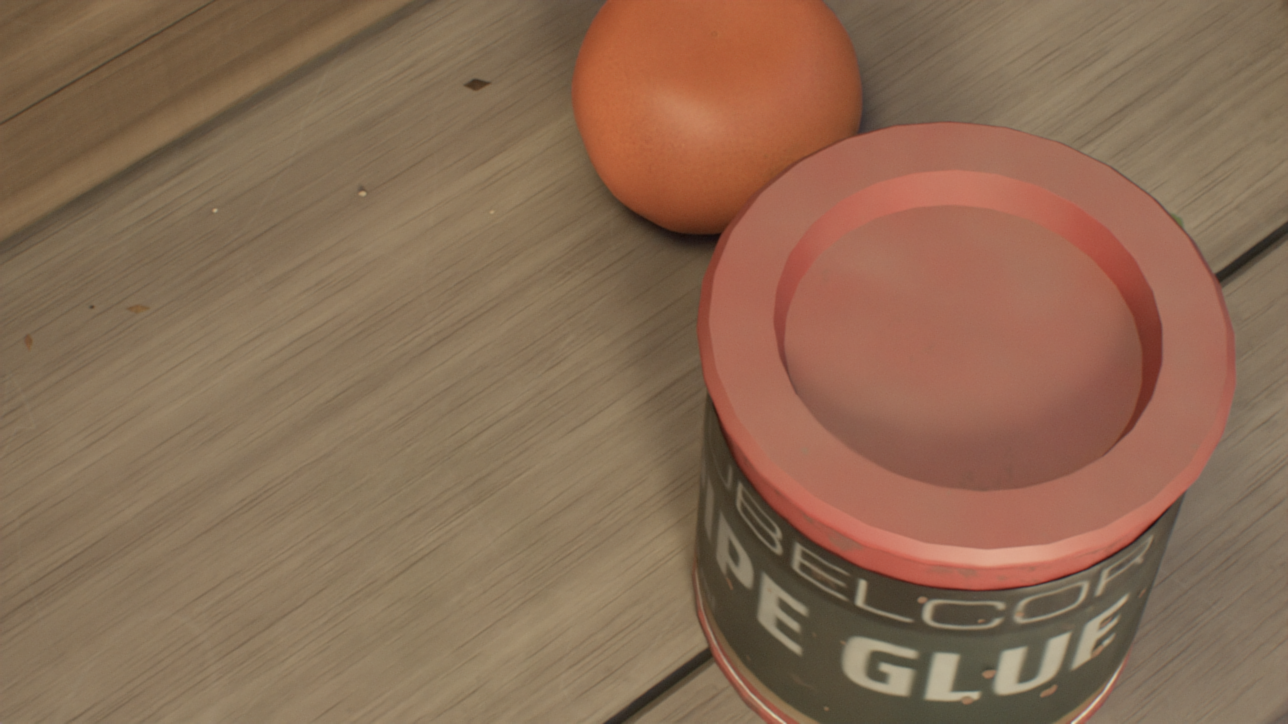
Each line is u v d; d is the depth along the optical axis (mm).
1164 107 518
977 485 387
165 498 462
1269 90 522
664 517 463
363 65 520
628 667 446
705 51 473
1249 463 472
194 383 476
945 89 520
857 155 413
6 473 465
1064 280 408
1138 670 448
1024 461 389
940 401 395
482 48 523
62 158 479
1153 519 392
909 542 374
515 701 442
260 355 480
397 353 481
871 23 529
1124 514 377
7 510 460
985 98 519
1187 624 453
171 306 486
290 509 462
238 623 449
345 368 479
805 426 385
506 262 493
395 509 462
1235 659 449
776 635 417
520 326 485
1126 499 379
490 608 452
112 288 488
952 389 396
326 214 499
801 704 427
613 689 444
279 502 463
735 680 441
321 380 477
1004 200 414
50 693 440
